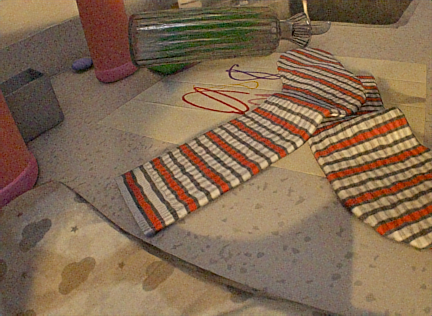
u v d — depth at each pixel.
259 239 0.155
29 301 0.108
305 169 0.200
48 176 0.219
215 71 0.371
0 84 0.297
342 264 0.136
